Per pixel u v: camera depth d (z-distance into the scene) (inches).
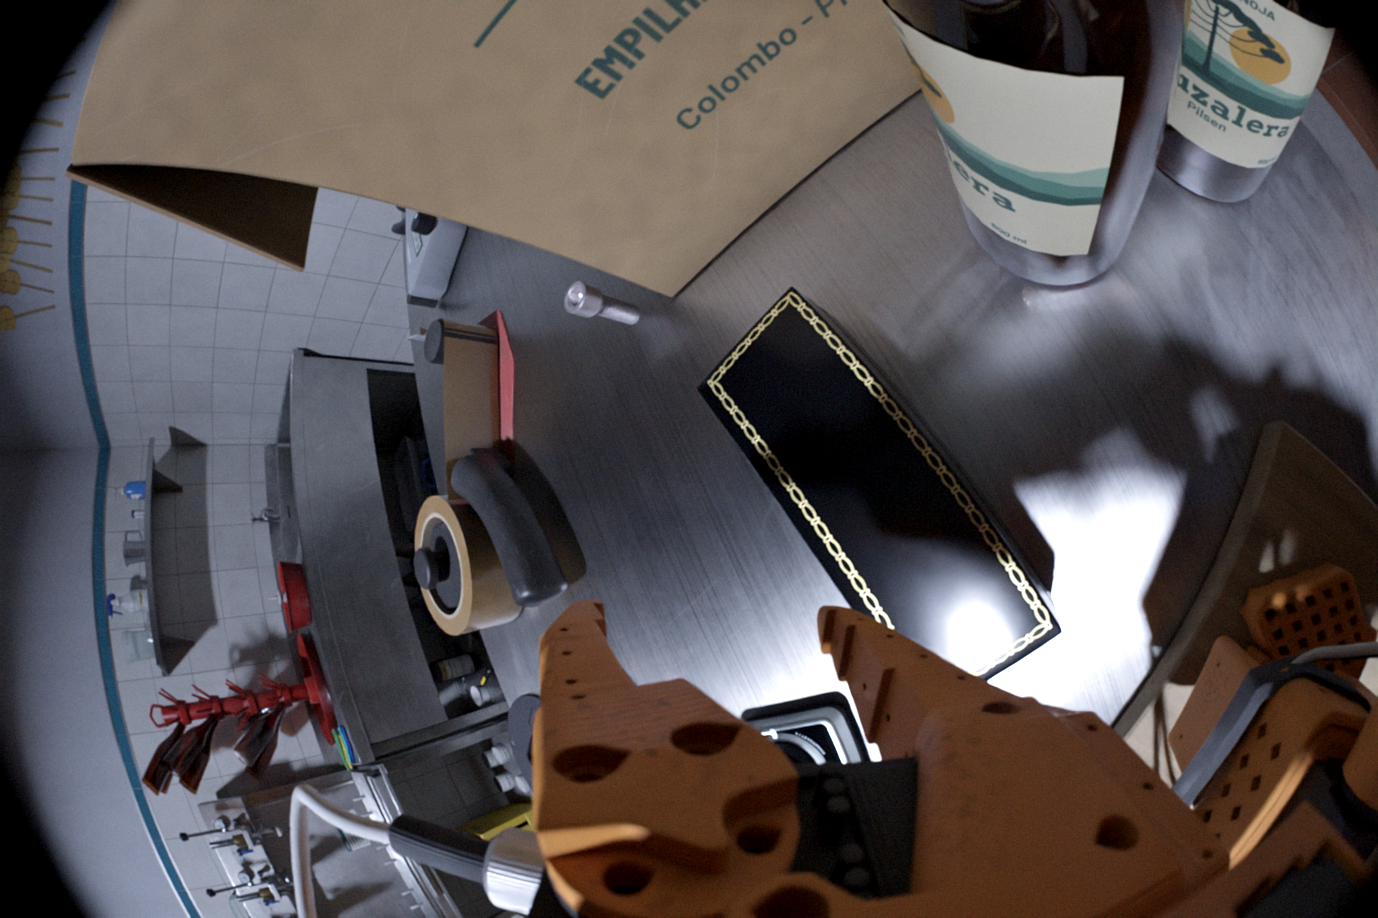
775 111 6.48
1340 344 2.61
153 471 37.96
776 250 8.77
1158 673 4.86
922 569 5.73
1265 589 3.42
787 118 6.70
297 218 4.86
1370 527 2.04
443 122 4.31
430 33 3.11
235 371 46.22
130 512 35.06
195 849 21.45
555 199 6.43
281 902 25.20
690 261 9.29
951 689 2.55
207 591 44.20
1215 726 2.53
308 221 5.09
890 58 5.89
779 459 6.85
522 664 14.01
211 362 41.61
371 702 41.12
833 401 6.36
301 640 48.39
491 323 14.39
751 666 9.33
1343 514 2.54
